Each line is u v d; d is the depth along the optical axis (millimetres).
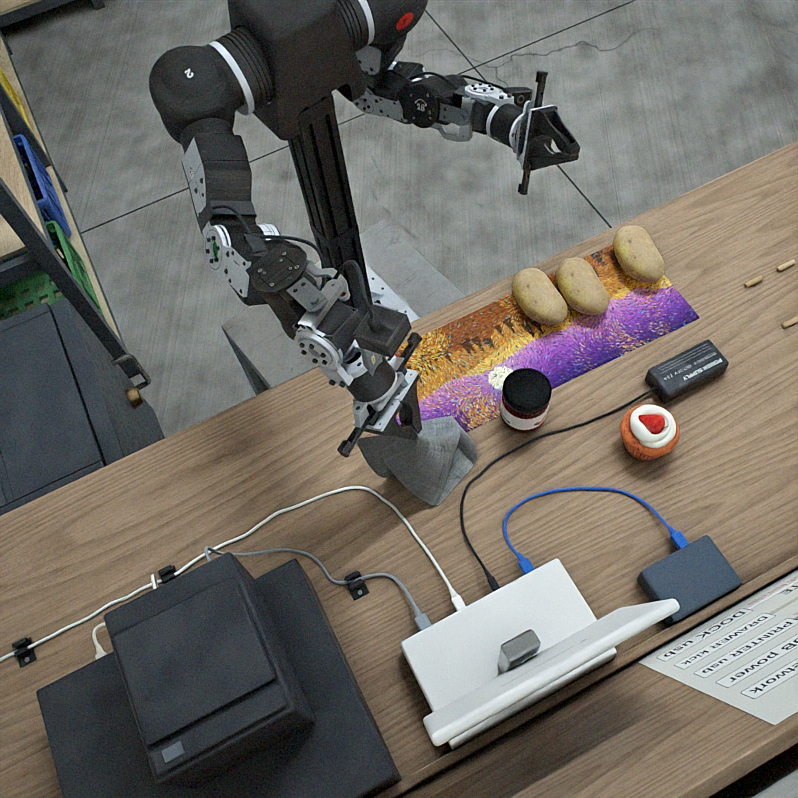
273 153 2605
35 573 1070
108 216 2528
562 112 2595
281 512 1082
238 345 1685
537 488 1074
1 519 1111
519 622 943
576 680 927
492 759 870
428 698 910
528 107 1126
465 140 1208
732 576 960
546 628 937
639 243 1193
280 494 1098
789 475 1056
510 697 683
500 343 1186
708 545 980
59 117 2767
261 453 1130
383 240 1790
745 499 1045
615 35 2751
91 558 1074
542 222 2384
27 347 1631
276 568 956
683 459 1078
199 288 2363
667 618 958
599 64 2689
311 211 1365
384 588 1025
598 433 1106
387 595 1020
